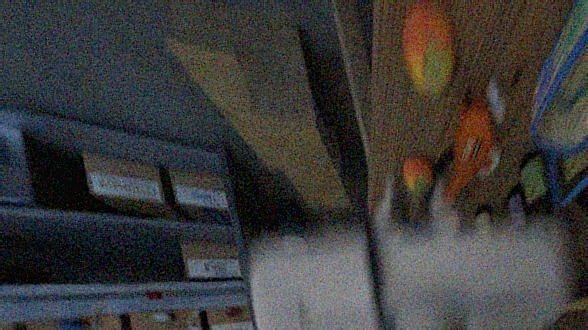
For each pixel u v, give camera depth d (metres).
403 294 0.112
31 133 0.729
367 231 1.685
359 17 0.692
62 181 0.799
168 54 0.677
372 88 0.323
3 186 0.683
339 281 0.107
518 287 0.119
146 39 0.640
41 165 0.748
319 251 0.109
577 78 0.354
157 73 0.711
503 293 0.117
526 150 0.487
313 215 1.532
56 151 0.791
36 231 0.724
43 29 0.586
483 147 0.419
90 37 0.615
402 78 0.305
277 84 0.633
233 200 0.941
